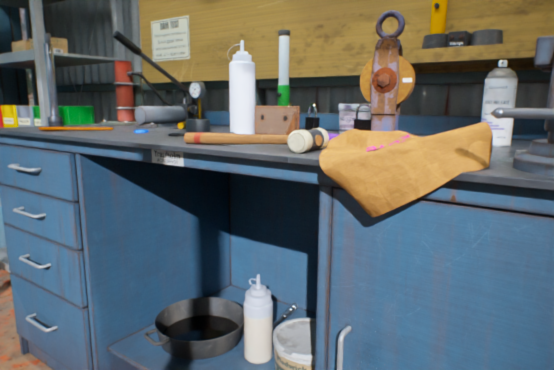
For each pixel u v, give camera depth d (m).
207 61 1.725
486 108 0.944
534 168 0.577
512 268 0.602
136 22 2.089
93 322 1.333
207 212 1.683
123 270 1.398
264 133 1.131
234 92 1.143
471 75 1.203
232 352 1.356
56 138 1.212
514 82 0.915
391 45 0.872
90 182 1.266
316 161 0.718
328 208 0.765
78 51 2.417
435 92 1.322
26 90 2.650
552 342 0.587
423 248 0.674
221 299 1.560
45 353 1.628
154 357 1.327
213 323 1.511
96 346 1.350
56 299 1.423
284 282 1.675
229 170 0.879
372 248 0.726
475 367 0.655
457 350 0.667
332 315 0.796
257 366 1.284
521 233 0.589
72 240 1.297
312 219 1.551
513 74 0.915
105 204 1.315
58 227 1.337
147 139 1.084
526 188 0.568
